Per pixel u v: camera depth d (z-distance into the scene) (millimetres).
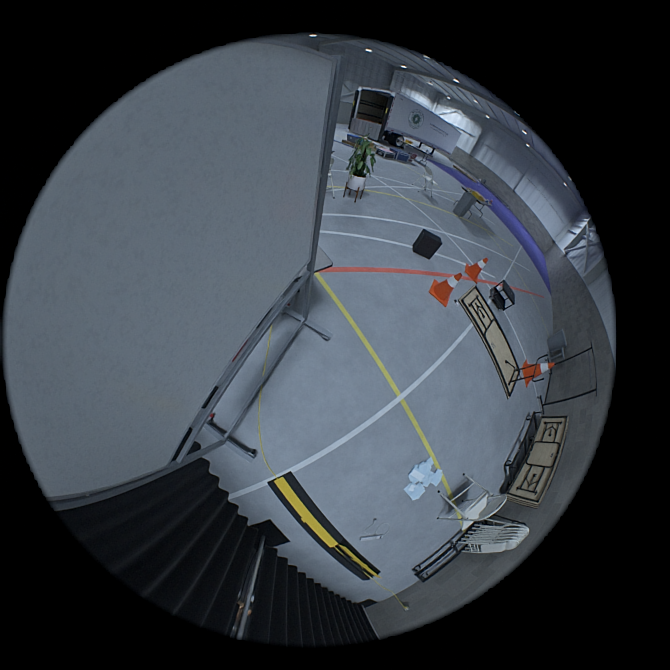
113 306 174
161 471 472
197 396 568
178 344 371
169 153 109
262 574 589
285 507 1205
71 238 59
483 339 1901
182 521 564
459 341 1868
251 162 241
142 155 78
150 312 255
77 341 121
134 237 155
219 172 206
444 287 1898
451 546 795
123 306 193
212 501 945
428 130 4374
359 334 1788
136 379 275
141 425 324
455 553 773
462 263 2406
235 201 287
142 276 205
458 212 3058
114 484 211
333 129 304
